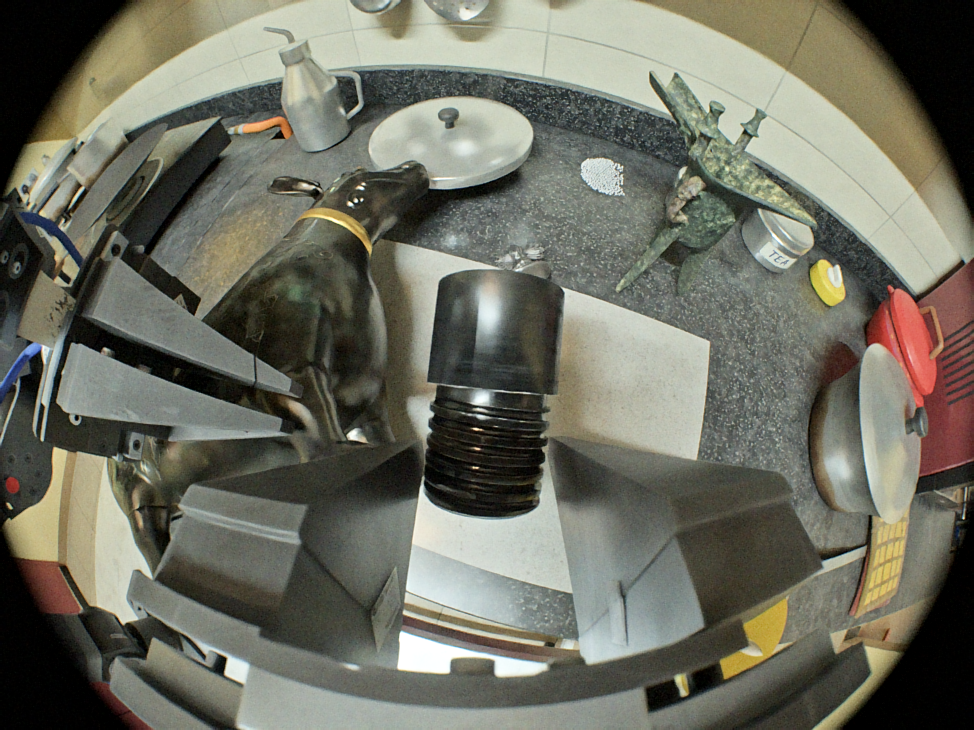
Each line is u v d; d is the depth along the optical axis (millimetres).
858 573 184
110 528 235
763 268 327
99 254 75
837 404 217
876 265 290
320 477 58
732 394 273
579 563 80
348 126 397
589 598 68
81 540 800
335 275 183
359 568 55
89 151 231
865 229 274
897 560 160
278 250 186
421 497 244
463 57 351
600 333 291
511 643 260
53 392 52
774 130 263
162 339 84
